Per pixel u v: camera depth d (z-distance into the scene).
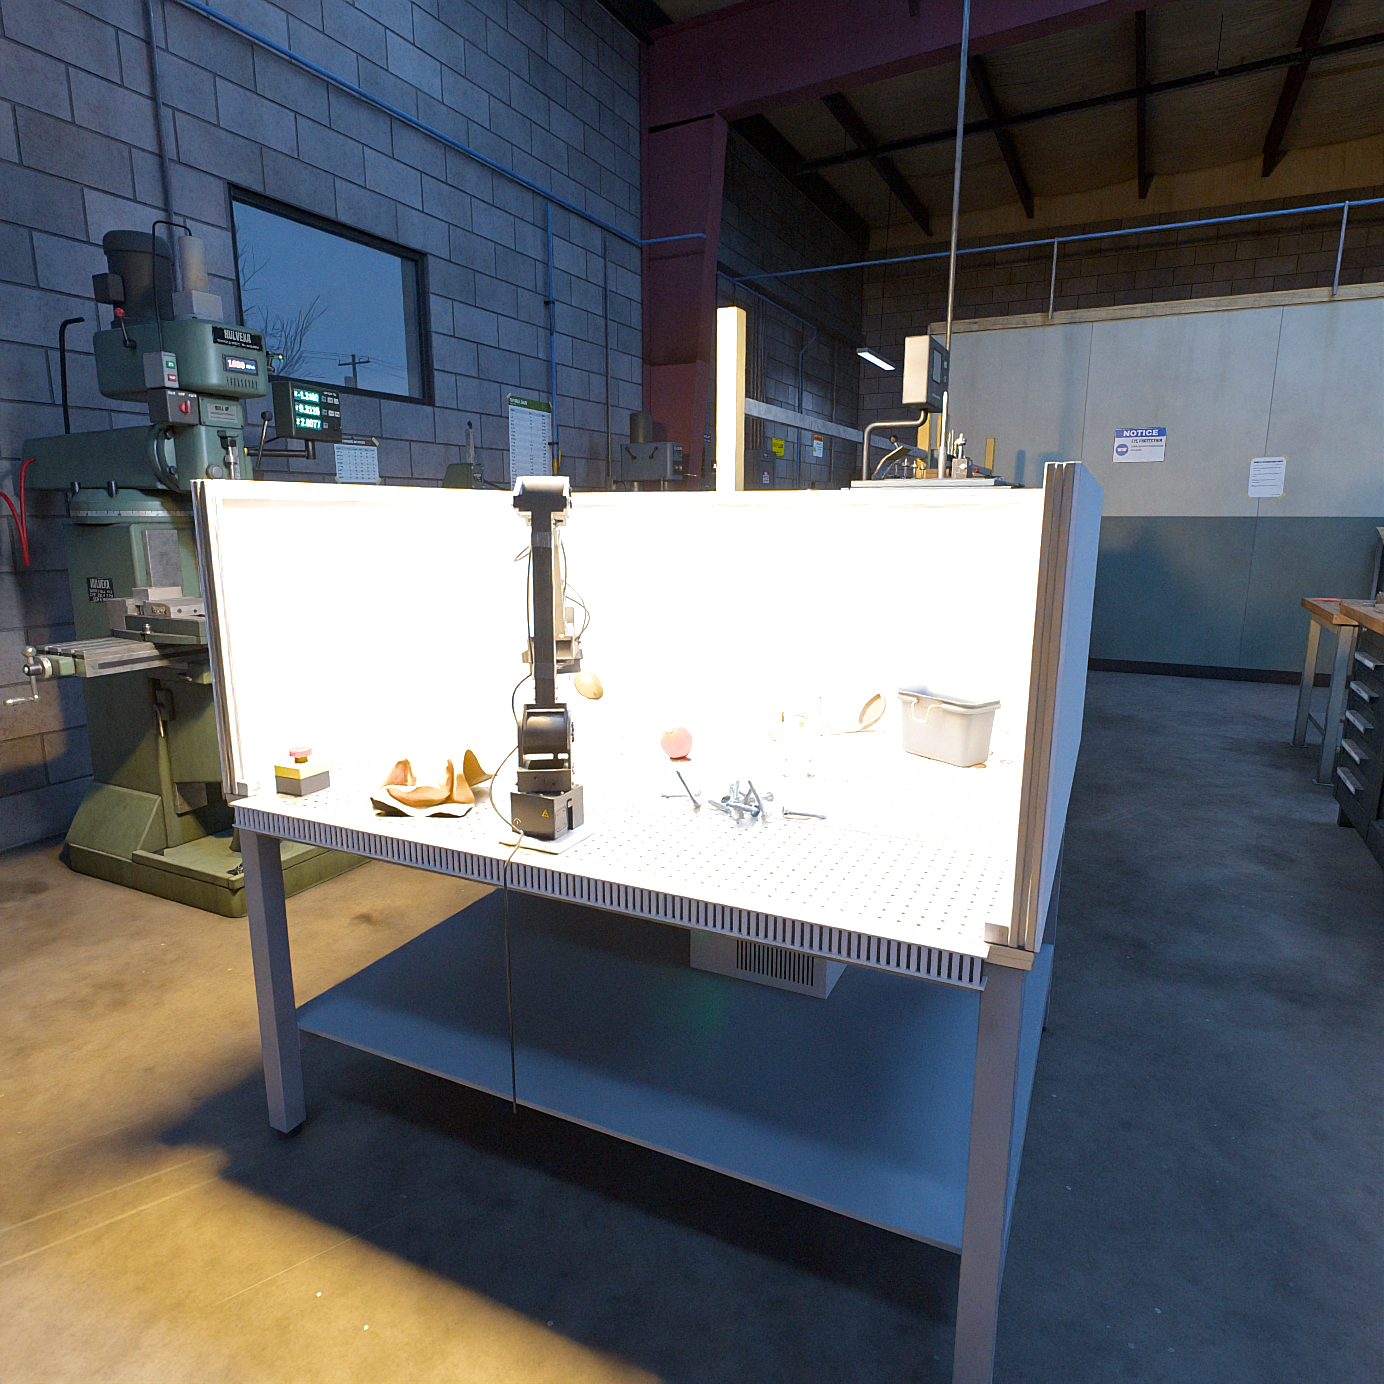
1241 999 2.308
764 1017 1.797
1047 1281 1.459
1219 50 7.028
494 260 5.402
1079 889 2.982
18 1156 1.737
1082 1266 1.488
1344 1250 1.522
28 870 3.122
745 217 8.510
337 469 4.494
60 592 3.391
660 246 6.915
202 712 2.874
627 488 7.030
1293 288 9.910
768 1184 1.353
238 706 1.623
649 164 6.837
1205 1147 1.768
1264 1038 2.136
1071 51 7.446
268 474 4.147
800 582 2.273
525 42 5.475
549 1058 1.660
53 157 3.238
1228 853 3.301
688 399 7.037
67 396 3.351
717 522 2.341
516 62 5.419
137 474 2.877
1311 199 9.704
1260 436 6.393
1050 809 1.019
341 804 1.586
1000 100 8.360
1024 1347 1.343
